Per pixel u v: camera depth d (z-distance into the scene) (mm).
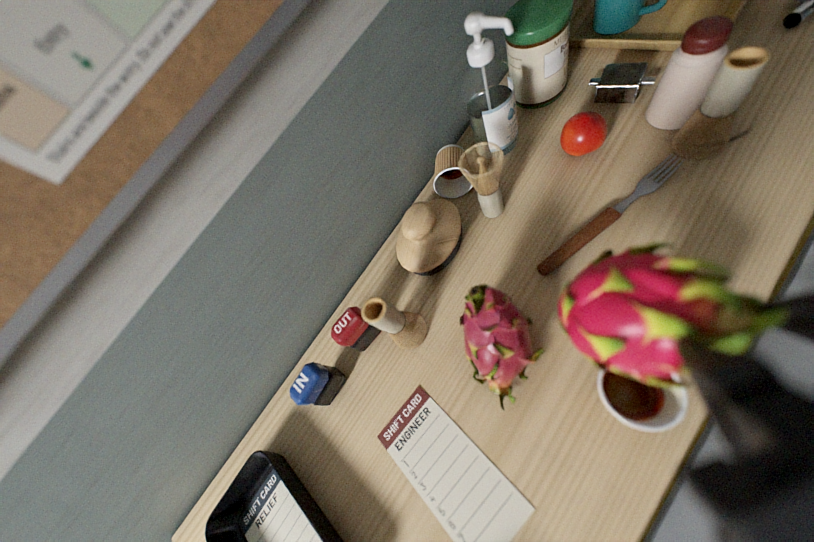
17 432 270
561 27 402
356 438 405
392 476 369
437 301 436
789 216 317
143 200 263
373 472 379
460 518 326
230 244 335
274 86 298
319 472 406
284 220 370
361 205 451
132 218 263
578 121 403
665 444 287
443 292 438
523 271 404
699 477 93
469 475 338
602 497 290
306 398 382
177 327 332
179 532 454
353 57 343
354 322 393
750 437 104
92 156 217
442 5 400
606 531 280
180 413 382
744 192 341
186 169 276
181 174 275
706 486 90
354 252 484
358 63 351
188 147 270
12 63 177
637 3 452
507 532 306
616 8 459
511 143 468
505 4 488
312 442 427
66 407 289
